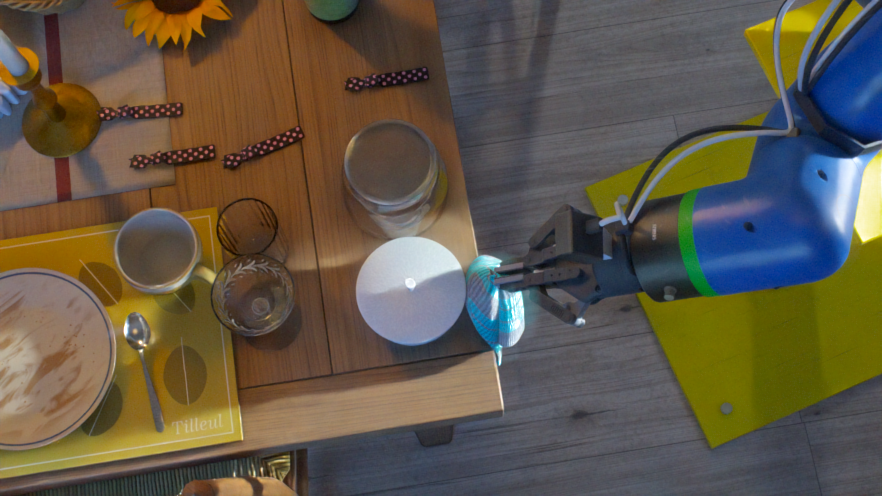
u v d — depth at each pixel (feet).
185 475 5.504
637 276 3.952
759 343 7.074
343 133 4.887
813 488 6.884
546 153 7.468
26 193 4.845
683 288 3.921
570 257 3.898
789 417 6.996
